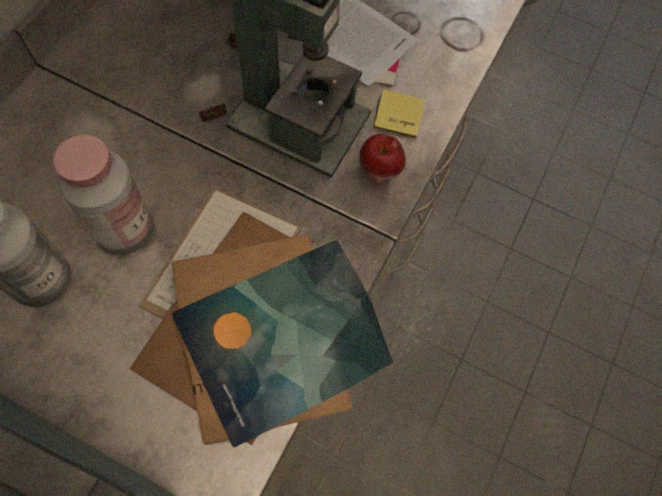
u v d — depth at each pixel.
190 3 1.204
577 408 1.827
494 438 1.780
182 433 0.897
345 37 1.191
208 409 0.904
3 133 1.070
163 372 0.923
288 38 1.183
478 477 1.737
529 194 2.097
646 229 2.071
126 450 0.884
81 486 0.565
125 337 0.946
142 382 0.922
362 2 1.228
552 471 1.754
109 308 0.962
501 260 1.997
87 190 0.833
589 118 2.232
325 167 1.066
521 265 1.994
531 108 2.235
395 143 1.018
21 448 0.545
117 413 0.902
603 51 2.355
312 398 0.923
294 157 1.074
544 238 2.036
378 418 1.783
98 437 0.888
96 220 0.882
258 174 1.070
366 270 1.011
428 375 1.840
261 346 0.941
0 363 0.920
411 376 1.836
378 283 1.440
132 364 0.926
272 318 0.958
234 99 1.125
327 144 1.085
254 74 1.020
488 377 1.848
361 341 0.975
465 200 2.074
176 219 1.027
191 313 0.944
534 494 1.728
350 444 1.751
